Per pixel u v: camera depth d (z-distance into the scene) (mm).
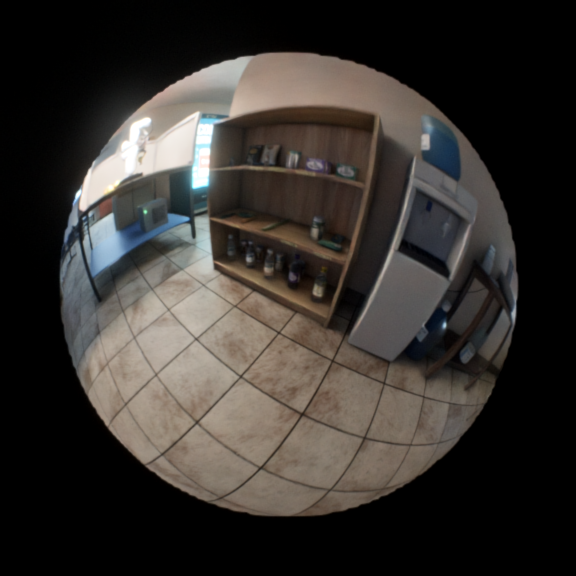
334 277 1180
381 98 372
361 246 994
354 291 1160
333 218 982
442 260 553
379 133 428
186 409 535
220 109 1993
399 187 692
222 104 1910
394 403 635
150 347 727
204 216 2455
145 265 1311
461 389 550
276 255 1231
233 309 1069
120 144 675
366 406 644
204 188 2286
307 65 314
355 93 434
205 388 649
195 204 2291
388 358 829
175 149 1284
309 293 1131
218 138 782
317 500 205
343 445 486
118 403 349
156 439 327
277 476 354
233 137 870
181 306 1015
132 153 590
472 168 256
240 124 769
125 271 1197
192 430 460
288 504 184
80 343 390
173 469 209
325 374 794
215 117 1556
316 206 998
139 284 1098
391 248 612
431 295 556
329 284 1229
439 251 547
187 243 1699
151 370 624
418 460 244
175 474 178
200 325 930
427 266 530
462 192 286
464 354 560
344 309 1175
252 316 1046
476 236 485
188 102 1243
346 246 913
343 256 813
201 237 1833
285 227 1021
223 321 984
